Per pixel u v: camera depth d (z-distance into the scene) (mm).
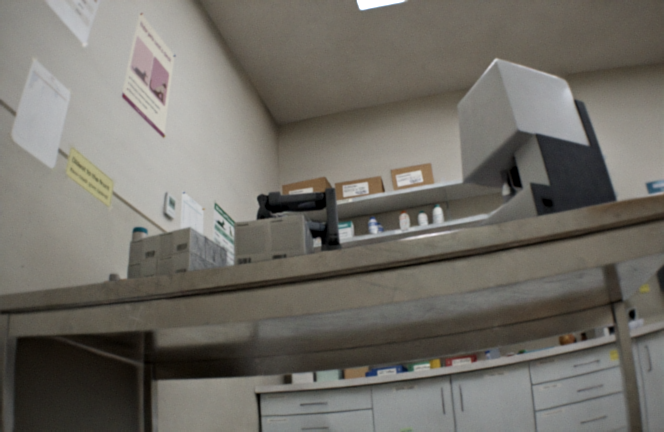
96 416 1374
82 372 1367
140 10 2046
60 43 1480
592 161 968
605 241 774
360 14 2945
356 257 856
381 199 3241
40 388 1171
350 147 3695
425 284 832
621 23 2955
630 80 3322
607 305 1341
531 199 865
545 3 2844
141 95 1997
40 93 1369
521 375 2322
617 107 3268
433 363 2482
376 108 3776
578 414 2156
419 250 832
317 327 1223
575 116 1020
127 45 1920
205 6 2781
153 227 1958
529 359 2318
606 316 1329
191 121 2448
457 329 1385
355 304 849
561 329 1356
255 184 3225
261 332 1243
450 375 2422
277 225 960
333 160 3687
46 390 1193
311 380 2950
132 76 1939
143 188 1929
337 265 859
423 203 3331
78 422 1285
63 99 1485
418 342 1458
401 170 3266
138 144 1935
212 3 2766
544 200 872
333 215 1192
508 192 1035
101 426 1383
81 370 1365
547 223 791
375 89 3622
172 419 1794
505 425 2242
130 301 962
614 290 1193
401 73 3472
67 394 1274
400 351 1460
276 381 2958
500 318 1314
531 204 864
